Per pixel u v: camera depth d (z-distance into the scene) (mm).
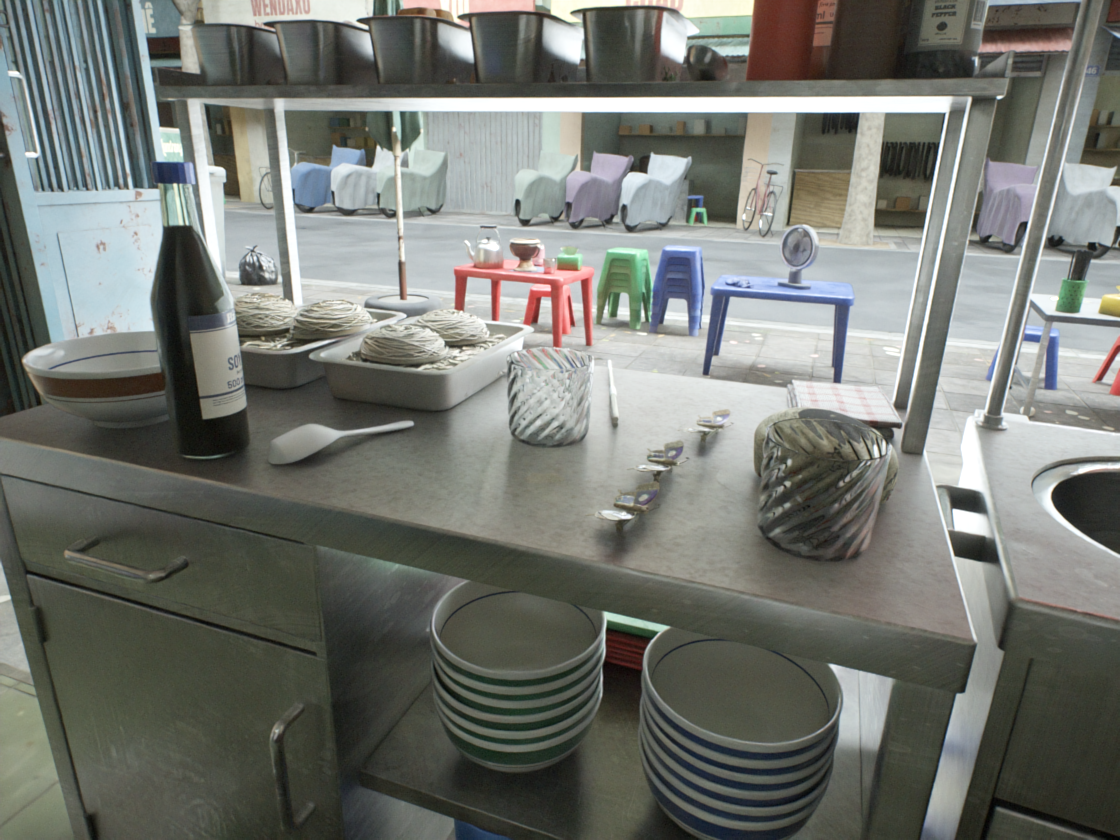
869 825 509
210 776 766
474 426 766
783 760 575
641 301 4615
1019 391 3545
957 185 640
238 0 12890
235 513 624
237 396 667
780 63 667
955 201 645
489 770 731
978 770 534
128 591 722
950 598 481
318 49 811
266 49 877
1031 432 790
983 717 531
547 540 541
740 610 485
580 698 682
